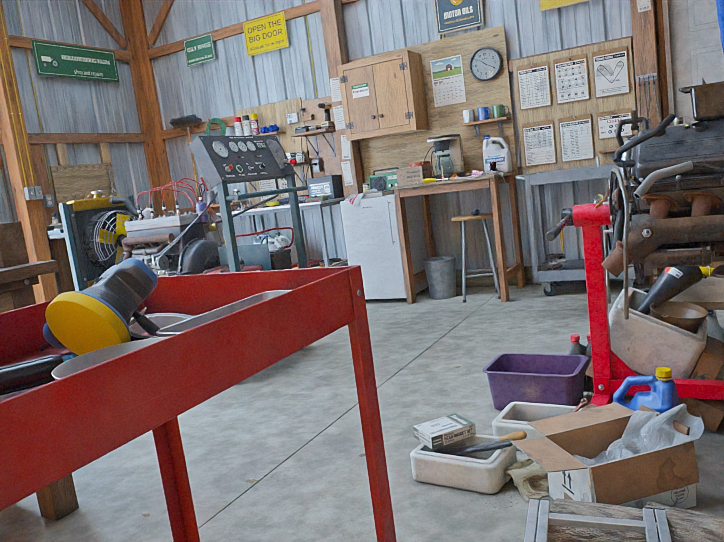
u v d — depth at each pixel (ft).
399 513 6.203
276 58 18.807
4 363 2.939
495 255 16.884
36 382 2.414
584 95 14.934
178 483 3.868
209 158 10.405
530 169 15.868
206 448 8.437
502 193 16.485
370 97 16.529
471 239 17.105
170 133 21.045
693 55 13.807
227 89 19.819
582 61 14.817
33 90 17.810
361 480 6.987
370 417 3.022
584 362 8.216
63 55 18.537
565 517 4.743
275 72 18.914
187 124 20.338
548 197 15.979
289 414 9.315
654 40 13.730
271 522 6.340
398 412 8.846
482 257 17.059
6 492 1.458
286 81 18.870
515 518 5.851
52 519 6.955
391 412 8.880
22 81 17.512
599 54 14.624
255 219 20.266
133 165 20.871
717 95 5.643
